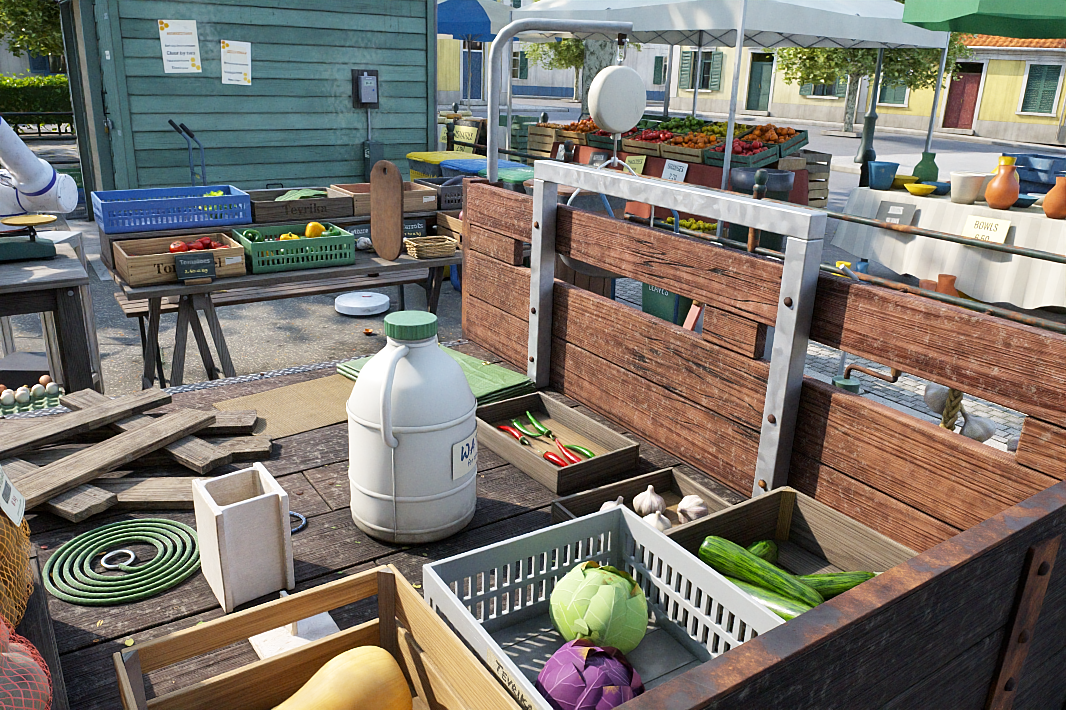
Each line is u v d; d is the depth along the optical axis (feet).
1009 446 3.710
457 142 22.252
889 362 3.904
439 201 12.307
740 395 4.751
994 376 3.487
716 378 4.893
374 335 16.011
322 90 20.801
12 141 9.825
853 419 4.125
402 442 3.998
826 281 4.133
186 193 11.094
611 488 4.581
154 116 18.831
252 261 9.894
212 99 19.422
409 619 3.112
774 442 4.408
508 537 4.342
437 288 13.410
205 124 19.484
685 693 1.718
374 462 4.070
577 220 5.802
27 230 9.357
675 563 3.484
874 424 4.026
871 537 3.908
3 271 8.811
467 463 4.227
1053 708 3.174
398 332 4.030
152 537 4.186
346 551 4.153
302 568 3.998
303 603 3.020
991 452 3.581
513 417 5.778
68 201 10.970
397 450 4.014
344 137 21.486
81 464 4.545
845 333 4.086
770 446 4.436
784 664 1.854
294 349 15.066
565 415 5.646
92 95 20.572
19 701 1.938
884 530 4.071
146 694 3.163
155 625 3.560
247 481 3.884
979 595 2.388
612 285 14.190
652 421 5.455
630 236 5.349
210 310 9.843
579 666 2.864
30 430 4.924
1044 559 2.556
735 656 1.834
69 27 24.150
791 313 4.178
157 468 4.910
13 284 8.345
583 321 5.931
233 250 9.721
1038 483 3.399
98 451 4.701
